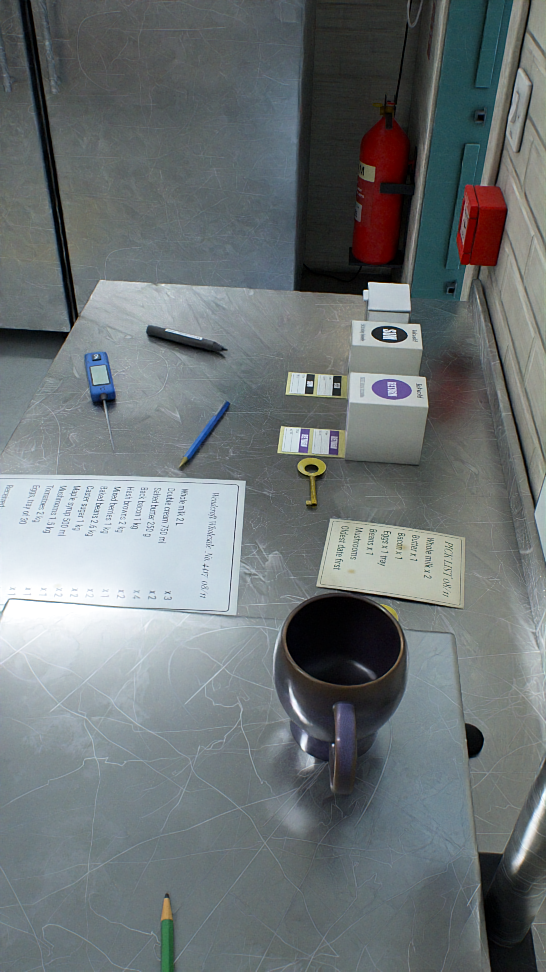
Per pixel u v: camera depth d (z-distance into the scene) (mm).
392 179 2624
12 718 596
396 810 547
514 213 1098
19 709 602
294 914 495
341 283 3366
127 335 1214
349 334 1229
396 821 541
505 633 790
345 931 488
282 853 523
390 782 563
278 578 840
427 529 901
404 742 587
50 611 675
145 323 1243
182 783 559
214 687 620
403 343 1043
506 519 916
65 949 477
